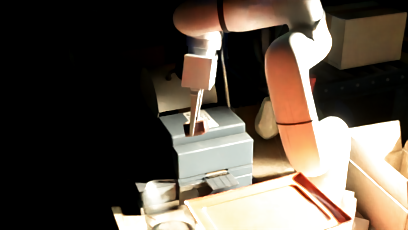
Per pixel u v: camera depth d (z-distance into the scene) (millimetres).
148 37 1920
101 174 1431
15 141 3462
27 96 4155
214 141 1284
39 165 3175
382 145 1291
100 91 1831
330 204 851
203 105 1573
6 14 5301
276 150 1539
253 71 2257
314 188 892
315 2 973
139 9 4181
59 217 2694
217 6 1008
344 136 1027
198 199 864
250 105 1960
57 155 3284
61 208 2766
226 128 1305
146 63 1853
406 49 2337
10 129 3625
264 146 1562
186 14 1062
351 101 3979
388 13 2192
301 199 871
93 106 1843
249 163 1317
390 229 1136
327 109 2225
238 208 850
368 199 1205
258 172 1429
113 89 1846
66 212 2733
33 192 2908
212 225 807
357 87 2120
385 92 4128
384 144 1293
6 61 4929
